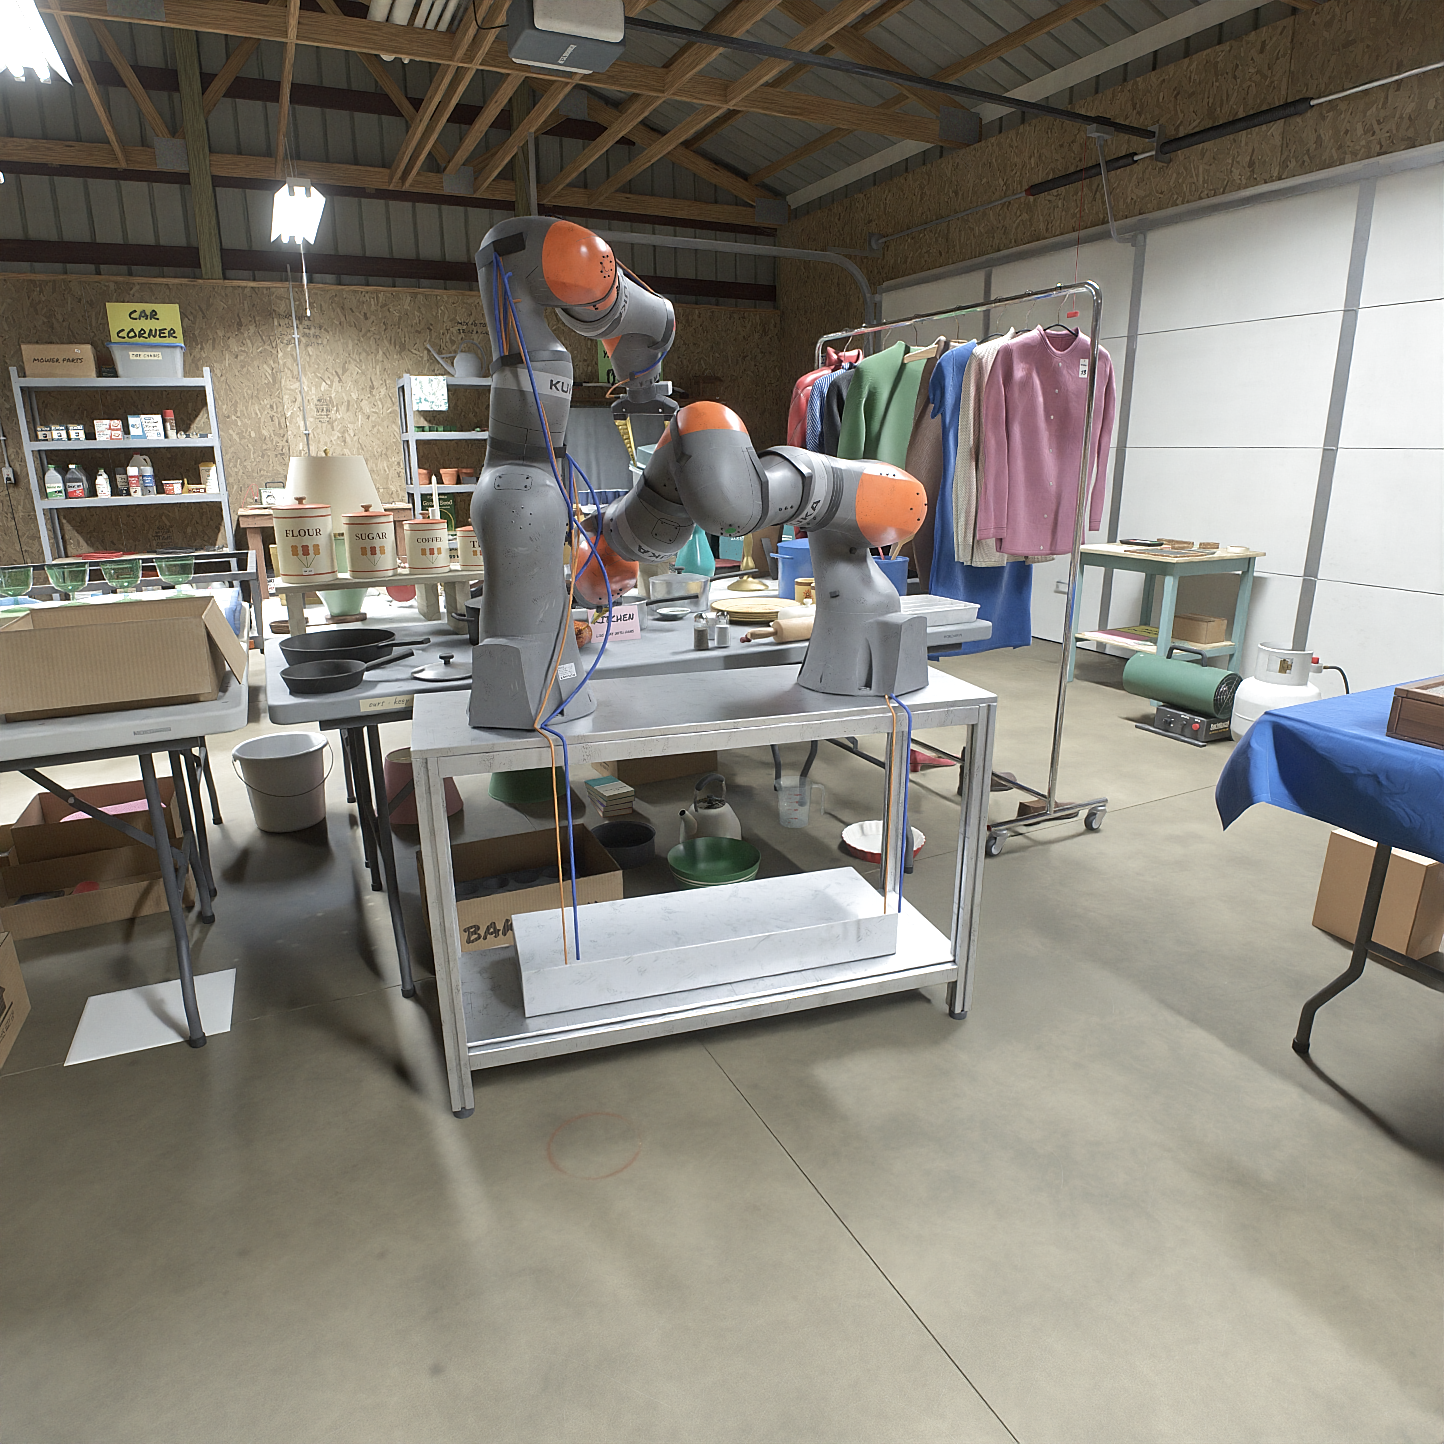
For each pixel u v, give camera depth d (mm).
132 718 1658
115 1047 1896
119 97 6006
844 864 2747
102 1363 1211
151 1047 1899
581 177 7466
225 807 3233
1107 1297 1311
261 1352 1235
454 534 7413
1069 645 2696
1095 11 4862
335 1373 1208
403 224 6984
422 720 1648
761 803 3232
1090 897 2521
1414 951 2150
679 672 2106
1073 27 5038
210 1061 1857
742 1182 1543
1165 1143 1610
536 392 1477
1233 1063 1819
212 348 6525
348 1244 1417
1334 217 3981
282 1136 1649
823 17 4343
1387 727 1471
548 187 7101
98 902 2396
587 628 2196
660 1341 1258
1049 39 5197
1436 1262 1341
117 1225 1444
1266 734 1617
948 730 4052
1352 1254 1364
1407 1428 1102
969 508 2696
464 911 2124
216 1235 1430
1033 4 4951
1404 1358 1194
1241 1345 1227
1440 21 3541
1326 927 2313
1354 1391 1154
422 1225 1455
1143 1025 1951
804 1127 1671
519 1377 1206
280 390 6789
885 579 1815
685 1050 1894
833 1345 1249
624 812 3146
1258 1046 1870
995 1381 1192
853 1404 1166
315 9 6333
